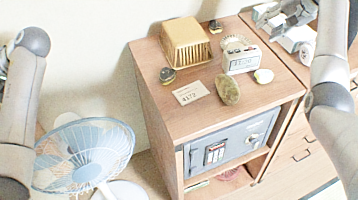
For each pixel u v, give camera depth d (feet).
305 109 1.610
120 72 3.438
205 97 2.558
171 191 3.975
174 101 2.530
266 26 3.157
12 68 1.476
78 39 2.840
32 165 1.374
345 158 1.026
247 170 4.420
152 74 2.751
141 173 4.707
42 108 3.296
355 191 0.830
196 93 2.578
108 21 2.844
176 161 2.608
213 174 3.308
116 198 4.017
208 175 3.300
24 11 2.349
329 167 4.701
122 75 3.488
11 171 1.246
